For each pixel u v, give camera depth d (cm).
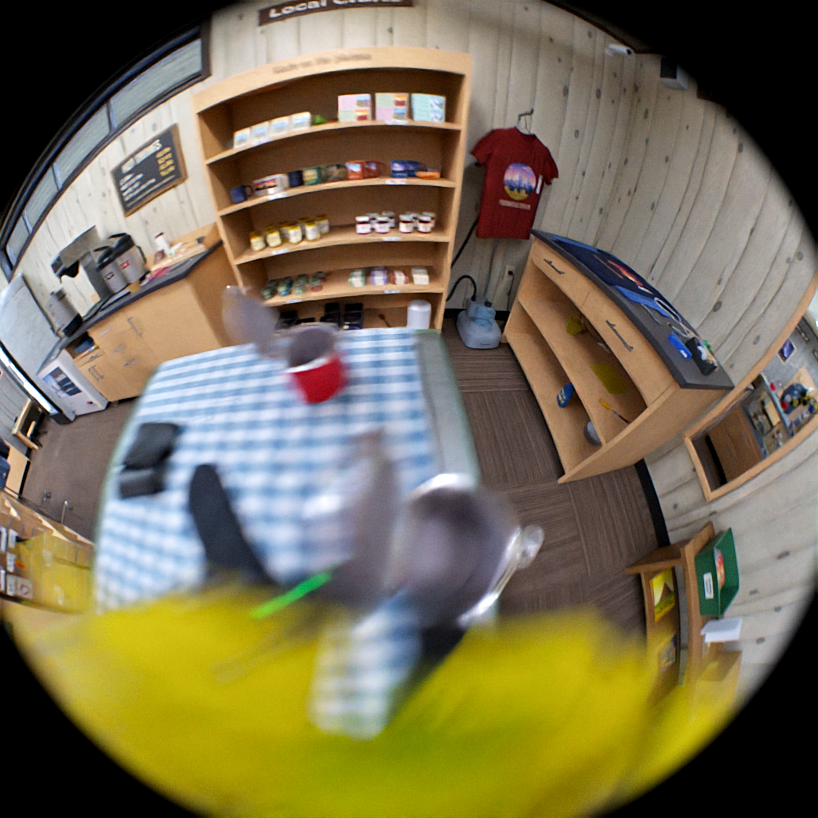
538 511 111.2
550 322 129.9
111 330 84.4
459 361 166.8
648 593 68.2
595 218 109.8
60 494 83.2
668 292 78.9
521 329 169.2
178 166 56.9
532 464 125.6
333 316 155.9
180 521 19.7
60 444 111.7
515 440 133.8
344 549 6.3
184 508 20.4
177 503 20.8
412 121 54.9
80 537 65.0
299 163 84.1
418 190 107.5
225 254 109.8
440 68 30.4
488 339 165.0
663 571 71.9
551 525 106.7
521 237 118.8
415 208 117.5
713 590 30.6
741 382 41.9
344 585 6.0
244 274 112.4
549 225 122.7
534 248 113.7
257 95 39.0
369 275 141.8
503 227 110.3
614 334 73.8
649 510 104.3
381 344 34.4
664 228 63.1
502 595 89.7
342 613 5.2
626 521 103.1
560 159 79.7
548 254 103.2
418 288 132.2
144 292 75.8
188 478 22.4
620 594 80.3
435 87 50.5
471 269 157.5
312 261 140.7
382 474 9.9
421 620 5.8
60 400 106.8
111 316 77.3
